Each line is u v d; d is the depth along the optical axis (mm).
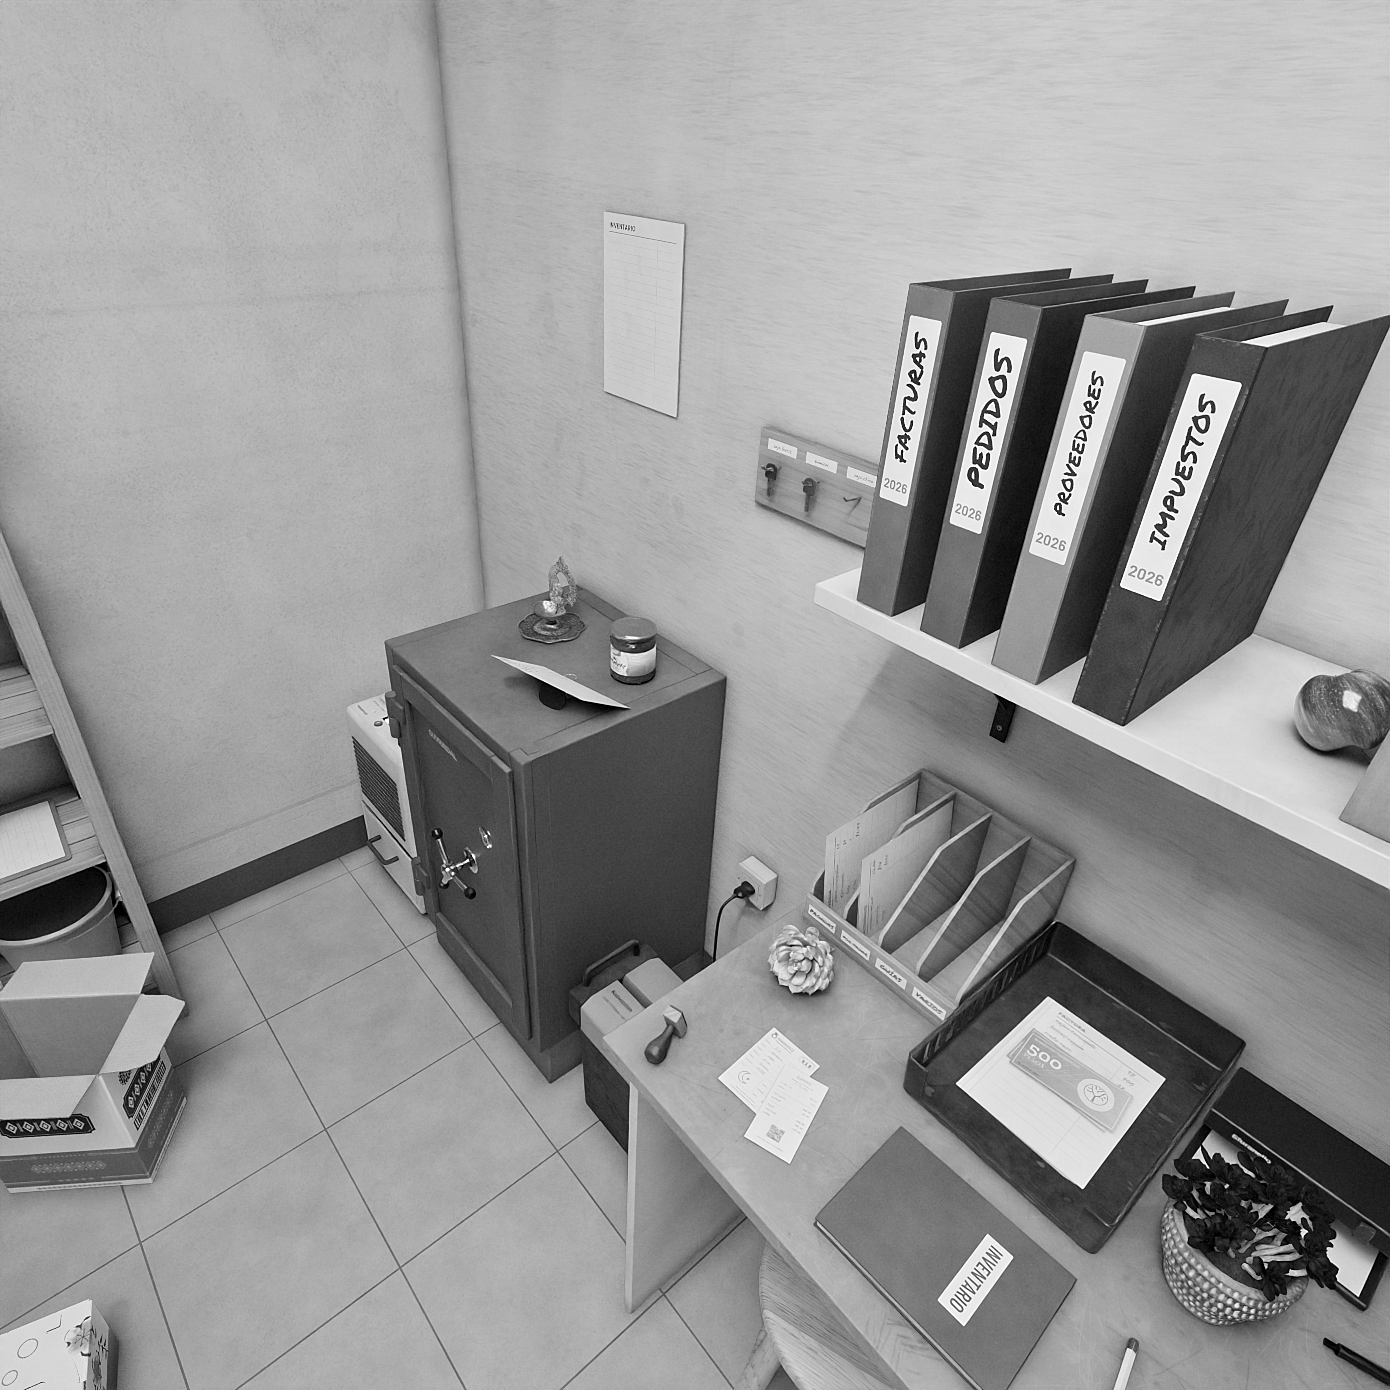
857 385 1240
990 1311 872
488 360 1962
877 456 1252
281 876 2326
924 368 818
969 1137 1033
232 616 1947
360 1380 1435
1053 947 1265
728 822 1830
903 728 1380
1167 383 734
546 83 1528
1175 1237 867
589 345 1670
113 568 1753
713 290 1388
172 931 2182
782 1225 944
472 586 2325
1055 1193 984
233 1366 1443
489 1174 1719
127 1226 1612
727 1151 1009
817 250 1219
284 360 1793
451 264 1928
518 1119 1816
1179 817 1086
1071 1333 873
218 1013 1993
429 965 2131
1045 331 736
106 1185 1667
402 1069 1898
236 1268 1563
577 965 1759
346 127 1689
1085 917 1237
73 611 1740
